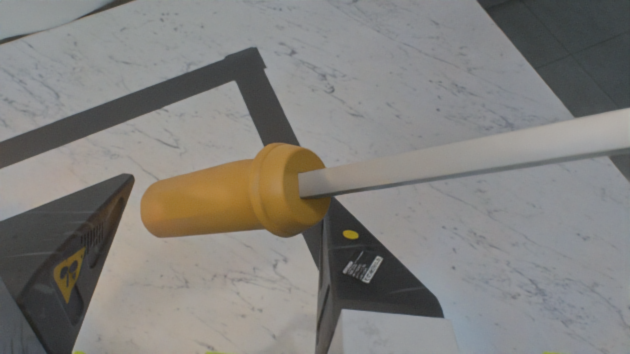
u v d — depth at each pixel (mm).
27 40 523
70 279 102
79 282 107
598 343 349
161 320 373
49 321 94
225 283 384
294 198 102
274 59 493
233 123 458
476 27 500
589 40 1627
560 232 391
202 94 476
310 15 520
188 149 446
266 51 499
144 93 480
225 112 464
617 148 62
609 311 359
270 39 507
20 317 83
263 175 101
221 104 469
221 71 489
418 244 392
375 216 405
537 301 366
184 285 385
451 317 363
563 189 408
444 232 395
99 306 380
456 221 399
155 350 362
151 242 404
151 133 457
